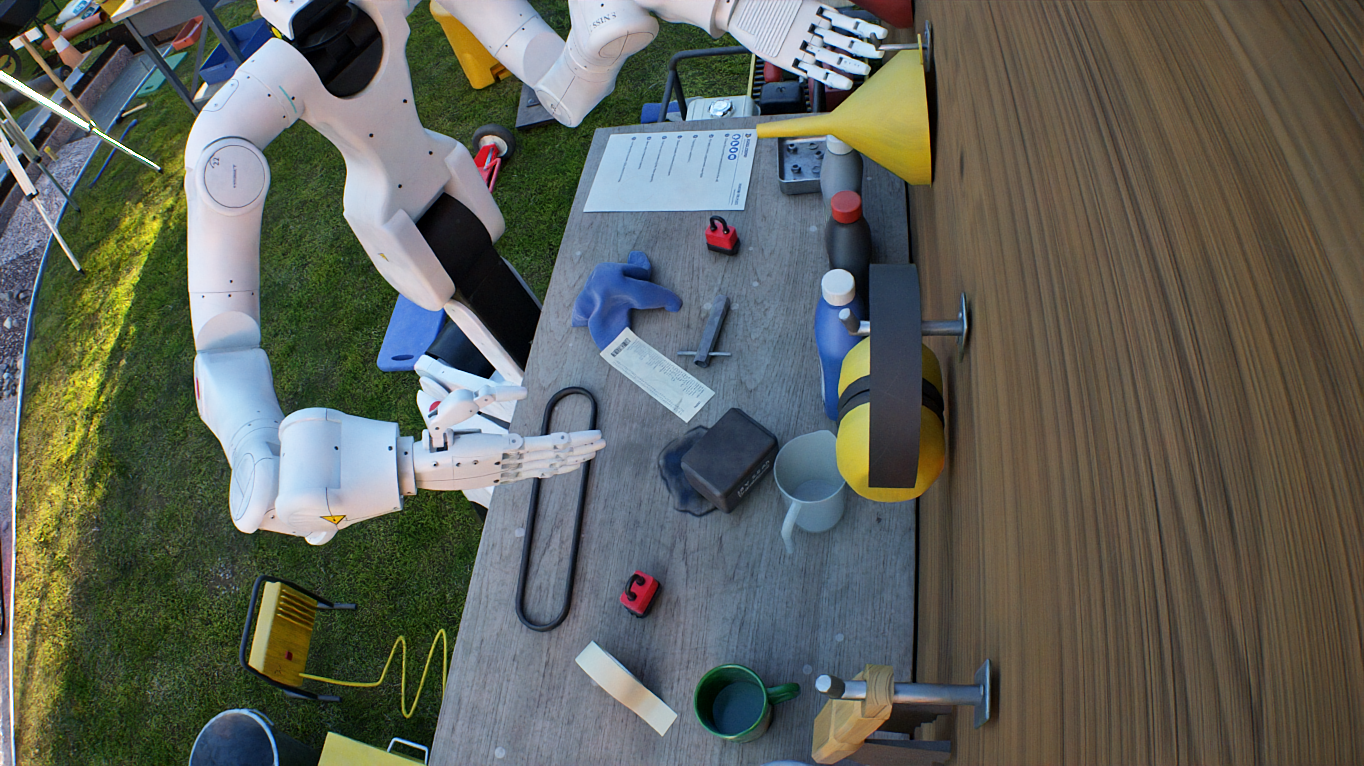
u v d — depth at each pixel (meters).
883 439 0.467
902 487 0.511
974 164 0.439
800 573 0.942
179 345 2.757
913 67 0.656
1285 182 0.091
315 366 2.502
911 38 0.953
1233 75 0.104
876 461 0.479
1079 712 0.190
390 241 1.129
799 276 1.190
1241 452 0.106
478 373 1.814
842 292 0.867
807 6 0.735
